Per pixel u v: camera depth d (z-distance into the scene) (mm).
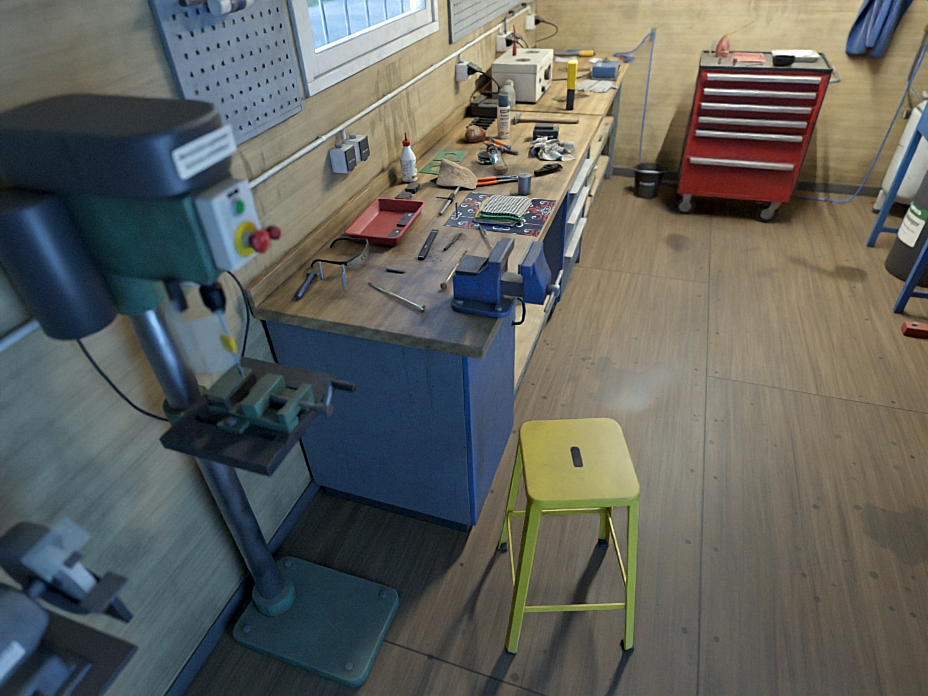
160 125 828
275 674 1709
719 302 3127
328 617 1792
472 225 2012
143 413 1292
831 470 2207
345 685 1670
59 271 953
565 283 3085
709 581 1877
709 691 1621
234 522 1543
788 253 3505
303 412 1220
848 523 2023
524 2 3795
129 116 873
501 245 1546
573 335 2951
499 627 1789
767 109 3381
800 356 2743
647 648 1721
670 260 3501
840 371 2647
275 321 1663
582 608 1614
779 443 2325
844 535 1987
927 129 2961
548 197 2172
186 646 1670
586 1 3950
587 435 1525
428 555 1997
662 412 2491
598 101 3133
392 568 1964
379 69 2153
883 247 3511
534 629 1780
